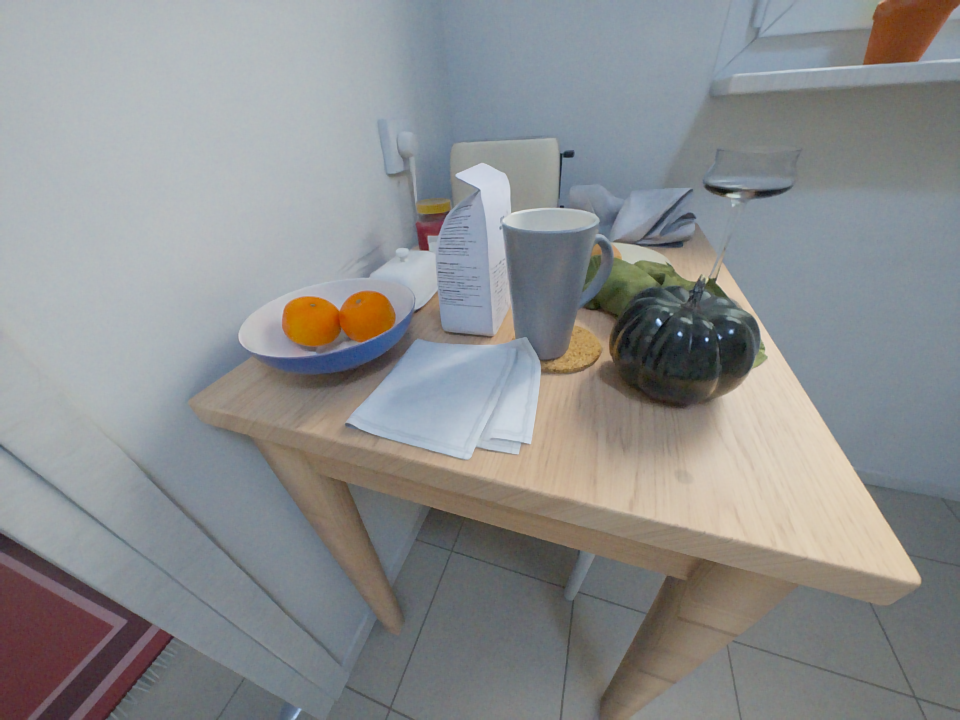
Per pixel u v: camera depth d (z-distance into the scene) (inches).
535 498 9.76
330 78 18.81
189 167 13.14
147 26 11.34
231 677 29.26
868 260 28.97
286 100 16.54
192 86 12.82
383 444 11.31
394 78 24.00
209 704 27.90
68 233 10.36
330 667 26.08
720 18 23.98
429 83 28.36
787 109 25.47
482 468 10.33
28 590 35.60
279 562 20.38
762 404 11.82
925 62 18.71
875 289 29.95
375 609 27.83
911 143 24.39
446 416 11.98
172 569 14.20
